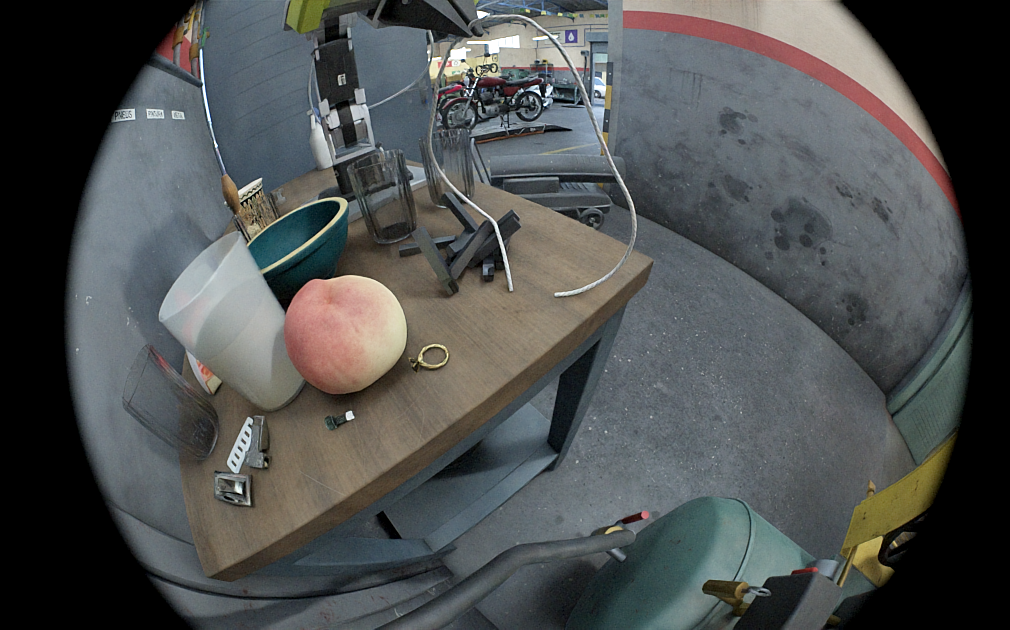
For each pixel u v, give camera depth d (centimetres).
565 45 742.4
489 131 387.4
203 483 10.2
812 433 78.0
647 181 183.5
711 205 154.8
